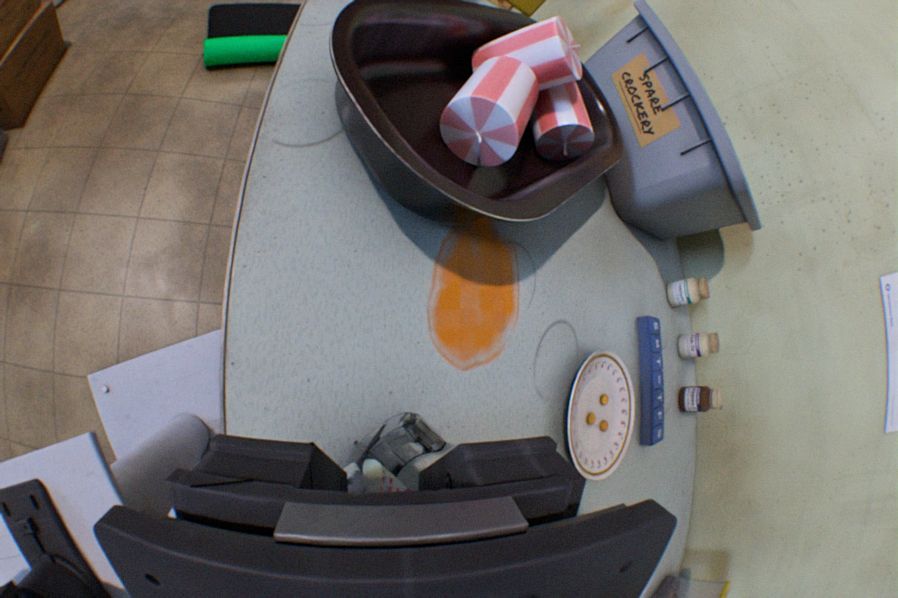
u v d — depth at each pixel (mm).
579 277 343
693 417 511
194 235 743
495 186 292
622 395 335
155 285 665
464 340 242
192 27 769
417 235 239
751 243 483
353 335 199
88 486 121
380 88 244
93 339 541
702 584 406
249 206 177
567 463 66
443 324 235
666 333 470
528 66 257
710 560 419
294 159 197
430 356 225
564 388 295
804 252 374
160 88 705
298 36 213
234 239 169
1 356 324
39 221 454
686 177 323
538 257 309
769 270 447
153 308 654
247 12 898
